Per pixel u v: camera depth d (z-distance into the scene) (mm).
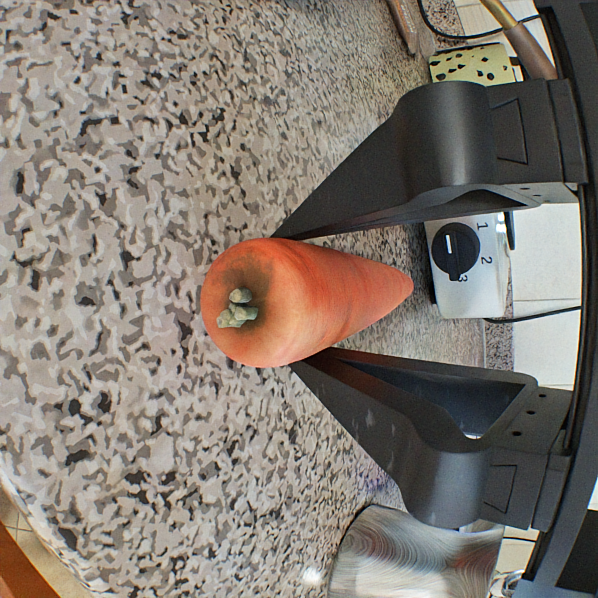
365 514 182
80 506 70
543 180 57
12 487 59
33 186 66
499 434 73
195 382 103
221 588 103
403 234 252
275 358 93
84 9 69
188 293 103
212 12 108
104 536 73
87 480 73
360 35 220
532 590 62
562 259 497
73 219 75
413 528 169
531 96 55
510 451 67
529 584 63
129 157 87
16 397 62
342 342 174
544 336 549
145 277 91
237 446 116
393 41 285
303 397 147
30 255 66
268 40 135
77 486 70
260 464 124
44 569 714
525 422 76
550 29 51
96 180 79
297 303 89
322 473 157
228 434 113
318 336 96
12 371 62
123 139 85
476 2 415
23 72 59
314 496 151
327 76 175
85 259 77
